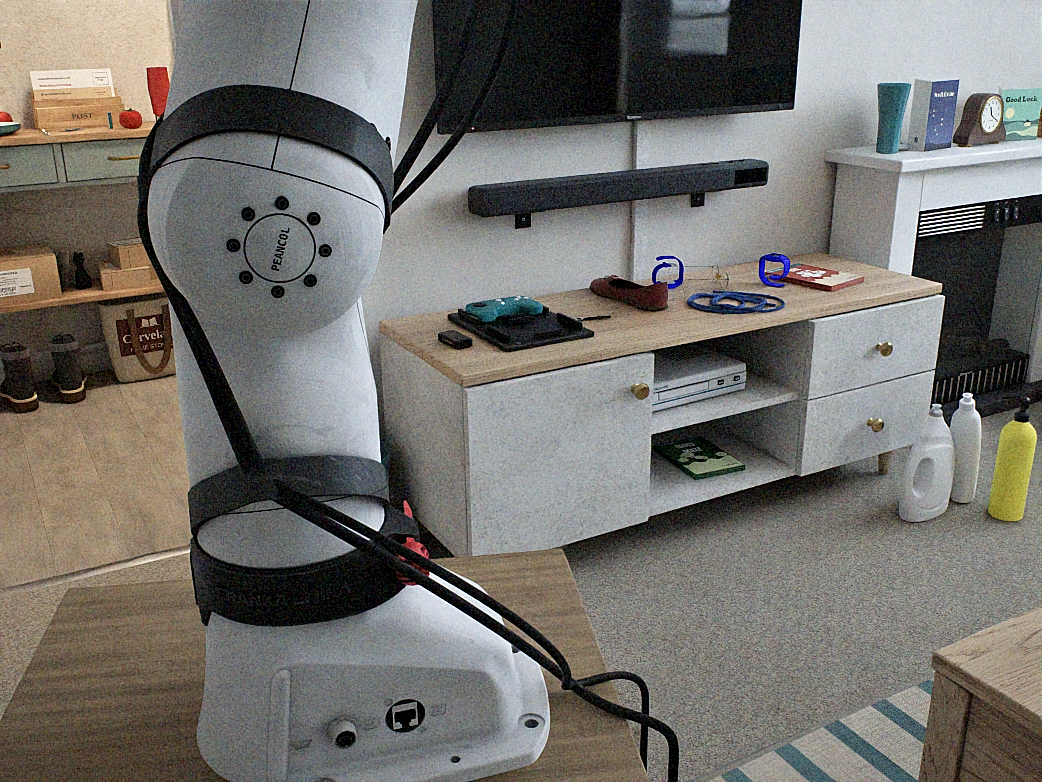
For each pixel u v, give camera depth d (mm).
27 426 2962
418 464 2112
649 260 2532
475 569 831
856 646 1892
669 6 2255
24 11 3013
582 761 616
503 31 556
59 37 3077
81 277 3168
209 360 514
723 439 2514
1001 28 2894
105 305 3256
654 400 2170
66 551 2265
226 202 422
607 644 1909
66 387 3117
